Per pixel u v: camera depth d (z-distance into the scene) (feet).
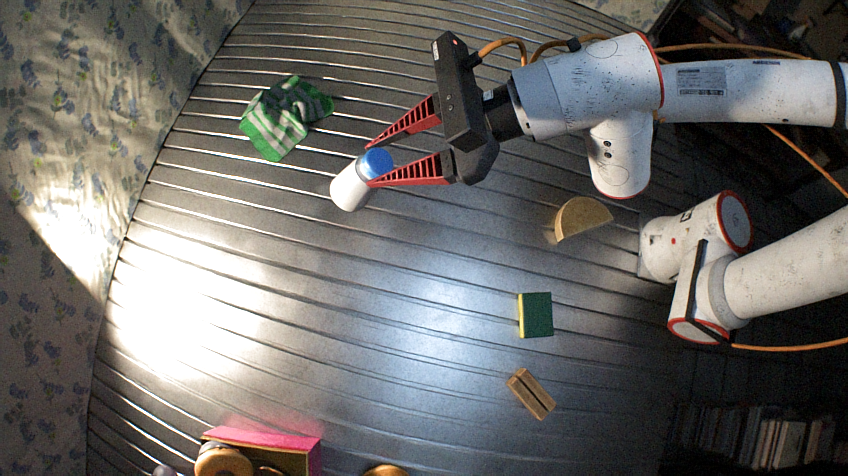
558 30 2.577
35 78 0.857
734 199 1.365
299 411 1.713
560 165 2.163
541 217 2.057
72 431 1.371
